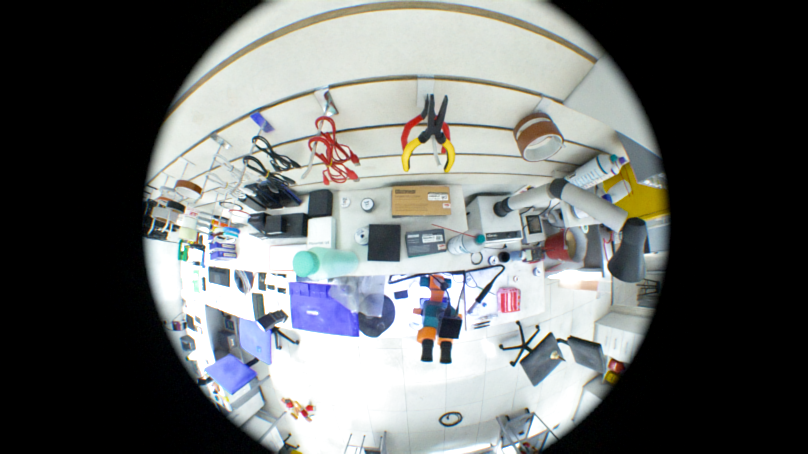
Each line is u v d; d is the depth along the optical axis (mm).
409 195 502
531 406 1145
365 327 776
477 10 94
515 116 249
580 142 279
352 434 1123
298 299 820
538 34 96
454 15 100
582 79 129
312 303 816
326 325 791
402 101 232
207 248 520
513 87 198
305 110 220
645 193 253
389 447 1071
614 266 203
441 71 178
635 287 1379
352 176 293
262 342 997
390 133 307
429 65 169
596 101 123
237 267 505
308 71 154
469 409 1218
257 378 1244
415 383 1330
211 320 1070
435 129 180
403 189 506
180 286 786
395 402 1270
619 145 237
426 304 589
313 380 1313
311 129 266
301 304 814
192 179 291
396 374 1357
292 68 142
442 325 416
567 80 144
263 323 623
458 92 213
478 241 324
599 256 812
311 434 1075
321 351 1403
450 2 85
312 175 435
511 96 206
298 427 1091
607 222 216
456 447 1046
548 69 139
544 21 77
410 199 499
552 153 247
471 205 742
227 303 795
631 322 852
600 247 780
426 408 1244
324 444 1035
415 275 685
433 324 532
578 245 804
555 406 1085
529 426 953
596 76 104
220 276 819
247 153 281
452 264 508
